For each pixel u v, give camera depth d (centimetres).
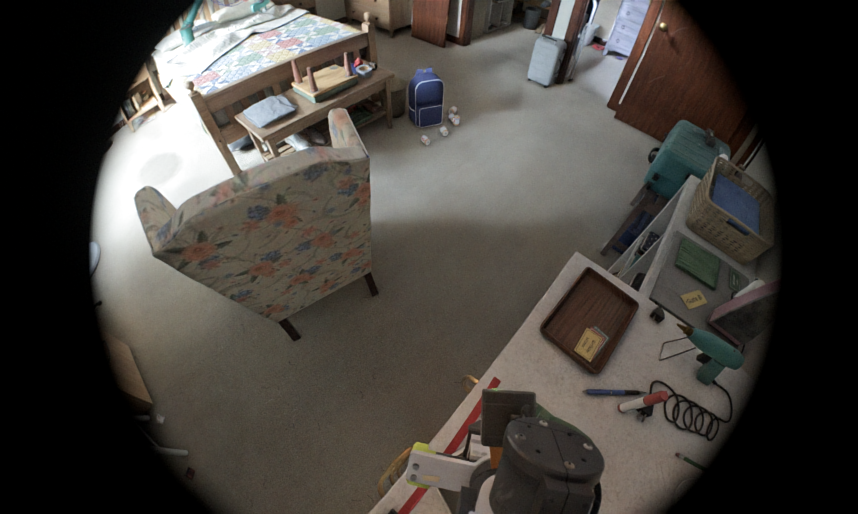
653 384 58.1
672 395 56.3
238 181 61.0
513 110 278.6
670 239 93.5
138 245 178.1
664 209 128.2
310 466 119.0
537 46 283.3
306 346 148.7
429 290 169.1
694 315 76.8
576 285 69.9
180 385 132.8
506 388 57.6
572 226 199.9
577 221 202.7
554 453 14.9
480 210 204.8
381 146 240.0
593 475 13.5
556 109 284.3
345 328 154.9
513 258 183.5
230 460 117.0
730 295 80.7
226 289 86.9
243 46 216.9
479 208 205.8
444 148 241.4
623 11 327.5
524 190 217.5
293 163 65.1
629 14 325.1
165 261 61.2
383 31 385.9
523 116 273.5
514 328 158.4
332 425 129.0
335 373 142.1
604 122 276.8
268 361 143.3
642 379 58.7
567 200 213.6
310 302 140.4
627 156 248.1
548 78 297.3
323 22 243.9
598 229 199.4
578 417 54.7
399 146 240.8
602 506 45.8
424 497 46.8
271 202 68.0
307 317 157.4
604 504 46.0
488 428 22.4
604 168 236.6
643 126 266.6
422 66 324.4
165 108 276.1
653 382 57.2
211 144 238.6
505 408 22.9
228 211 61.8
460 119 265.8
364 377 141.7
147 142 242.6
